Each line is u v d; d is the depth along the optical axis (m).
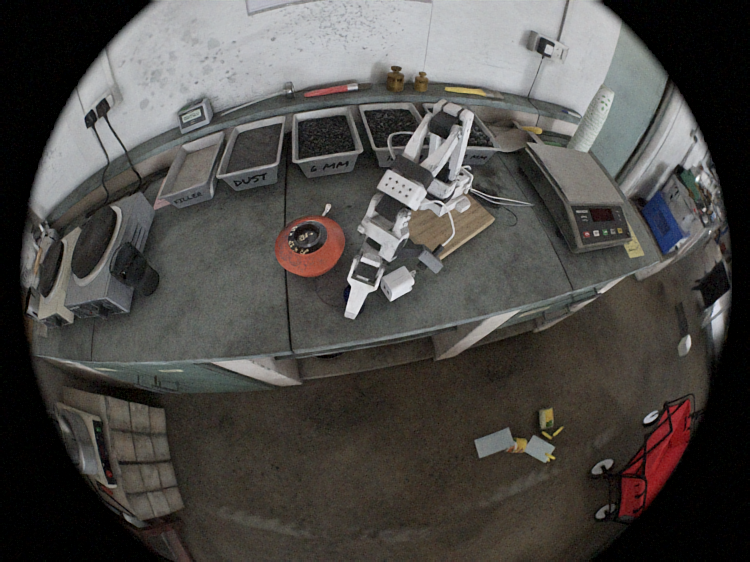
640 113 0.898
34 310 0.286
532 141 0.718
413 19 0.500
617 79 0.943
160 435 0.910
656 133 0.850
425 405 1.158
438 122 0.305
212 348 0.419
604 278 0.514
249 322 0.446
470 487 0.961
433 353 1.214
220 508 0.827
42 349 0.309
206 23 0.354
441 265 0.372
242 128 0.618
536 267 0.517
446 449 1.059
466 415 1.134
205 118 0.575
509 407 1.144
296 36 0.499
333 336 0.443
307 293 0.476
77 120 0.310
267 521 0.836
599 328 1.332
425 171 0.316
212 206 0.567
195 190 0.522
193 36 0.372
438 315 0.465
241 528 0.787
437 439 1.082
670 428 0.544
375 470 1.011
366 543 0.818
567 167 0.546
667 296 1.456
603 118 0.538
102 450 0.444
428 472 1.007
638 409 1.043
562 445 1.021
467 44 0.578
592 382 1.176
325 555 0.764
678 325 1.315
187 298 0.459
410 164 0.319
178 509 0.707
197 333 0.429
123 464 0.523
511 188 0.623
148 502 0.525
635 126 1.012
